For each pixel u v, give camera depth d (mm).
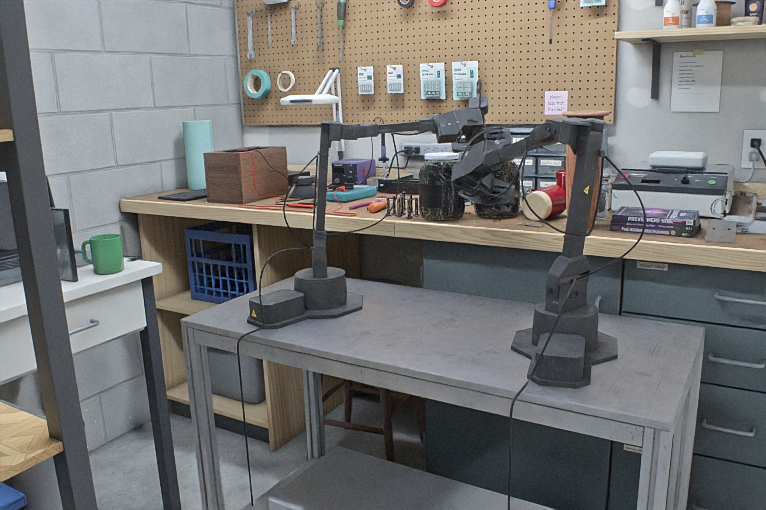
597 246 1558
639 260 1559
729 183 1820
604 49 2079
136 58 2410
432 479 1738
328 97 2119
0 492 853
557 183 1921
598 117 1577
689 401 1416
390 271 2705
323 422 2049
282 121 2785
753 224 1649
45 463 1839
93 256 1733
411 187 2287
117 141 2376
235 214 2123
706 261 1442
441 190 1767
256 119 2854
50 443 754
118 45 2337
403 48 2431
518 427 1823
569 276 1267
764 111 1911
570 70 2147
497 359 1273
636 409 1053
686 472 1452
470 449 1919
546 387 1145
